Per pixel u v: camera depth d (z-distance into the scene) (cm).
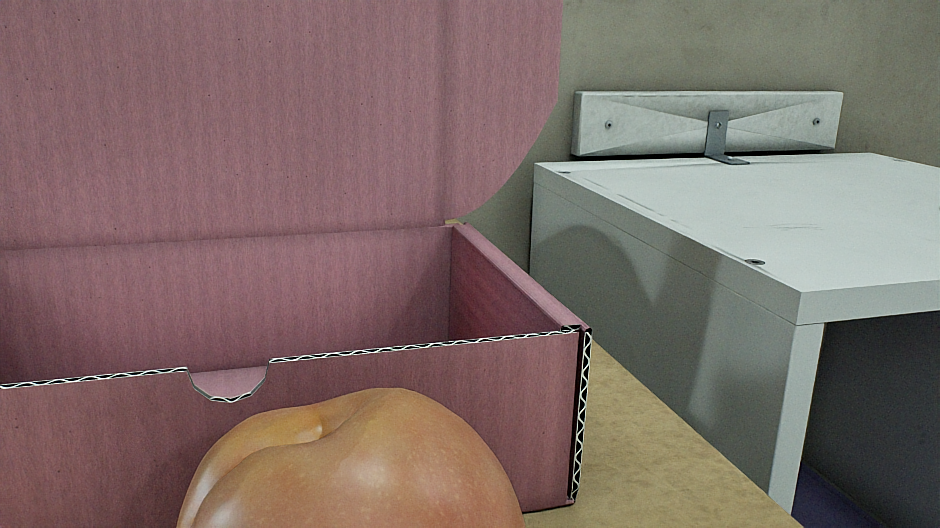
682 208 56.0
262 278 34.4
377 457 14.9
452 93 34.4
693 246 48.0
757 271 42.2
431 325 37.5
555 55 35.2
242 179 32.9
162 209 32.3
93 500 21.3
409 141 34.5
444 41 33.6
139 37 30.2
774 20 77.7
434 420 16.3
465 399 23.8
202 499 16.5
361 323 36.4
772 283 41.0
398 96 33.7
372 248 35.5
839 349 87.3
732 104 77.1
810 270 42.4
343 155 33.8
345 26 32.3
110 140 31.0
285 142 33.0
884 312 41.0
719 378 46.2
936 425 75.4
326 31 32.1
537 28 34.6
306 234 34.4
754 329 42.7
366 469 14.7
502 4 33.8
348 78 32.9
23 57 29.2
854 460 86.1
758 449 43.1
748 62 78.3
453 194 35.8
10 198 30.6
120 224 32.0
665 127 75.7
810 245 47.3
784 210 56.1
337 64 32.6
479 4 33.6
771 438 41.9
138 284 33.0
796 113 79.6
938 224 53.2
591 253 62.1
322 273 35.1
